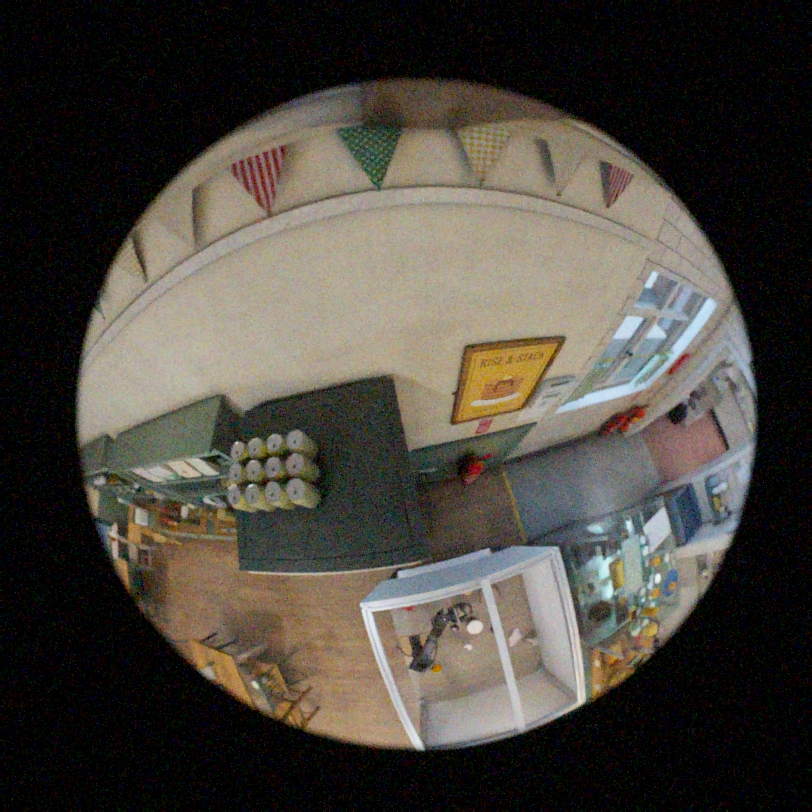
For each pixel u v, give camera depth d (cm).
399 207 37.5
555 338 82.7
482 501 233.1
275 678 95.2
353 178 29.7
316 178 27.6
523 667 91.1
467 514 227.1
